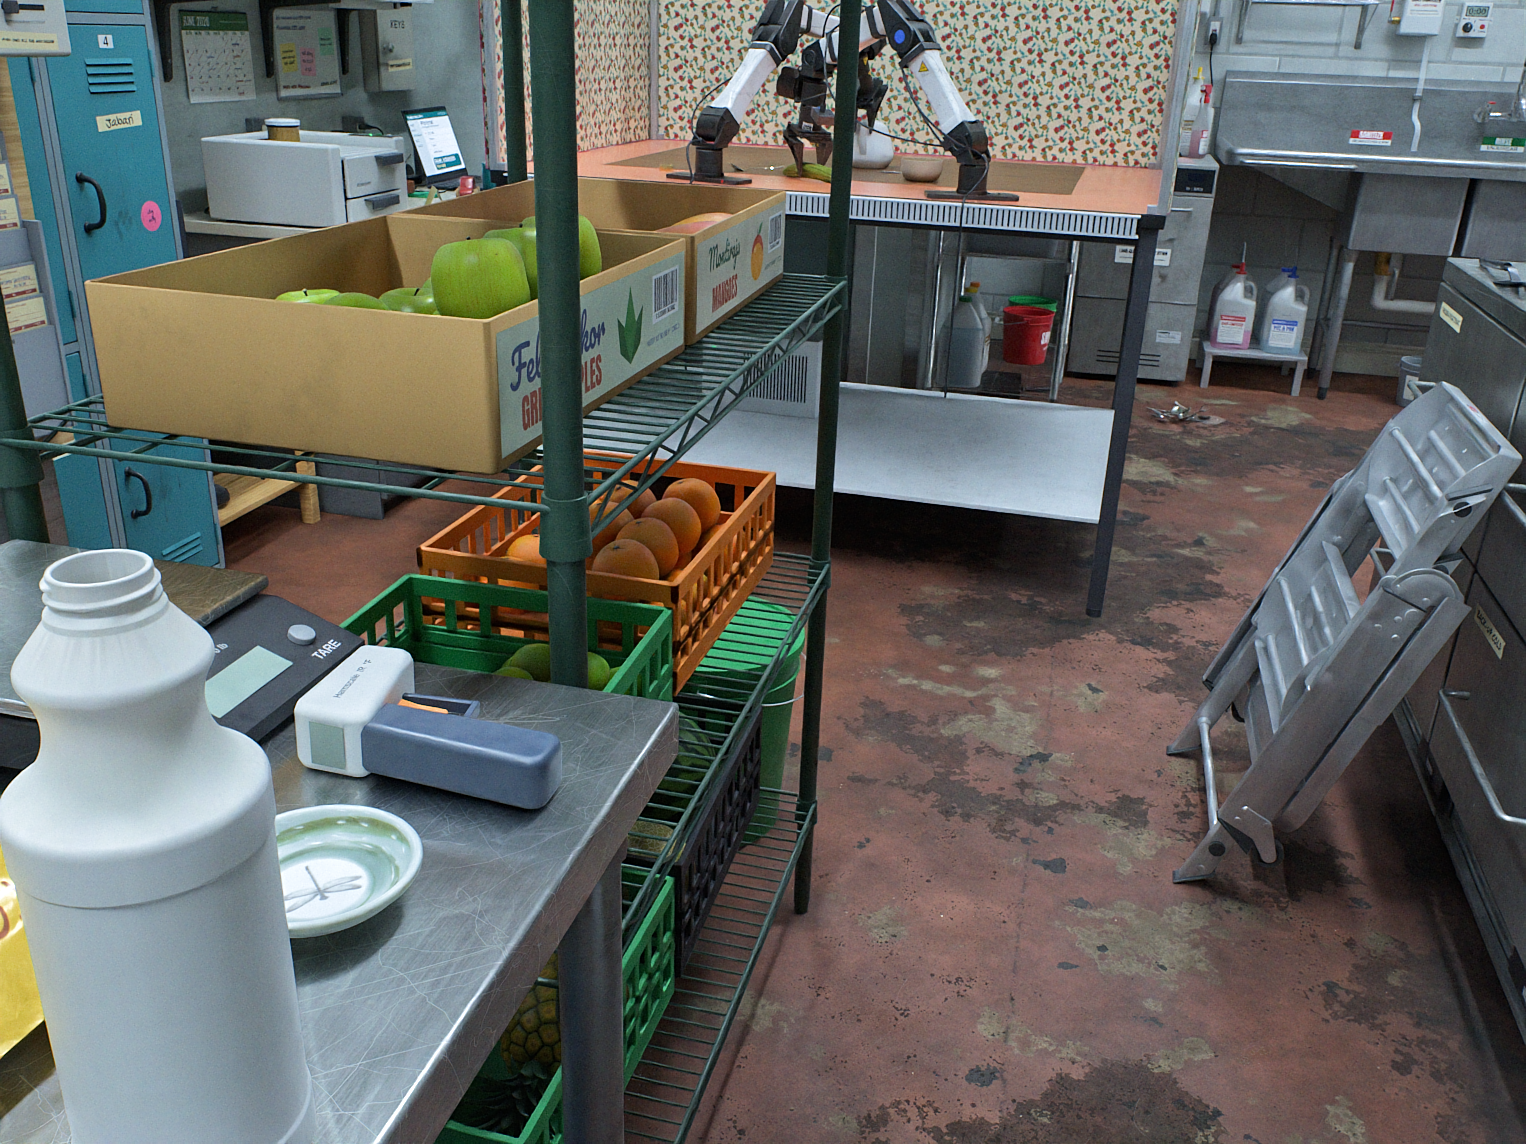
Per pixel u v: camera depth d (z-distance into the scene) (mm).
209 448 912
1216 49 5151
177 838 384
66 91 2335
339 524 3424
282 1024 441
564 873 636
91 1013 399
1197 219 4848
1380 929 1996
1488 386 2045
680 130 3979
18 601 776
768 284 1529
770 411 3706
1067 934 1958
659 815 1682
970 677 2734
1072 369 5168
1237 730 2562
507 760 671
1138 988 1852
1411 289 5294
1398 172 4595
